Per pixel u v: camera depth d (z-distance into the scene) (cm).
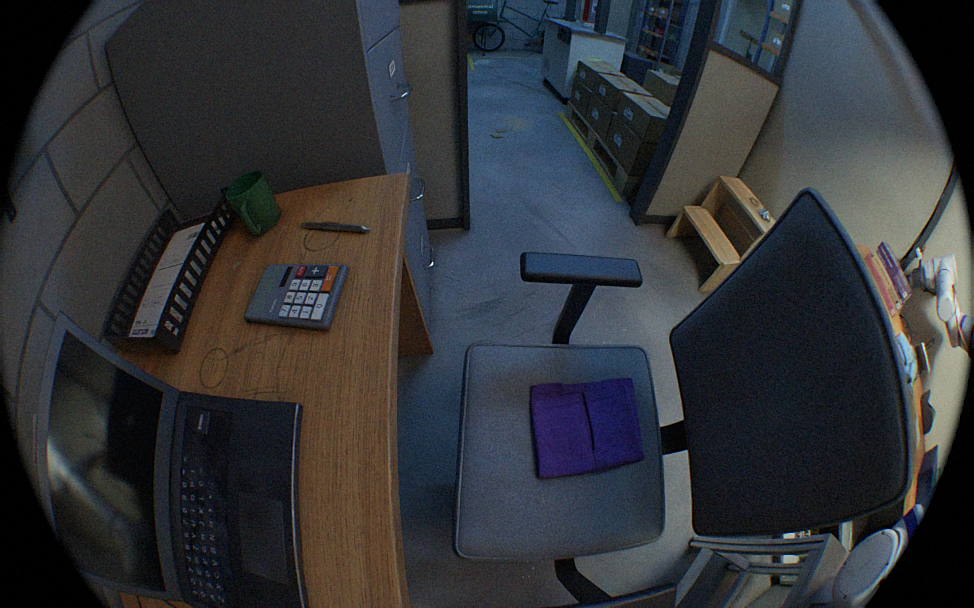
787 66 64.4
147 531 11.6
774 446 24.7
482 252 142.5
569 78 227.7
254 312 35.1
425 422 99.6
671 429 58.2
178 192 47.4
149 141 33.2
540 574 69.8
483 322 122.1
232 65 30.6
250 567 16.8
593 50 202.4
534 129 216.7
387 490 25.7
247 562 17.1
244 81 34.2
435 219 146.2
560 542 43.1
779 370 27.8
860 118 35.0
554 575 69.3
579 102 206.8
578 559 72.1
